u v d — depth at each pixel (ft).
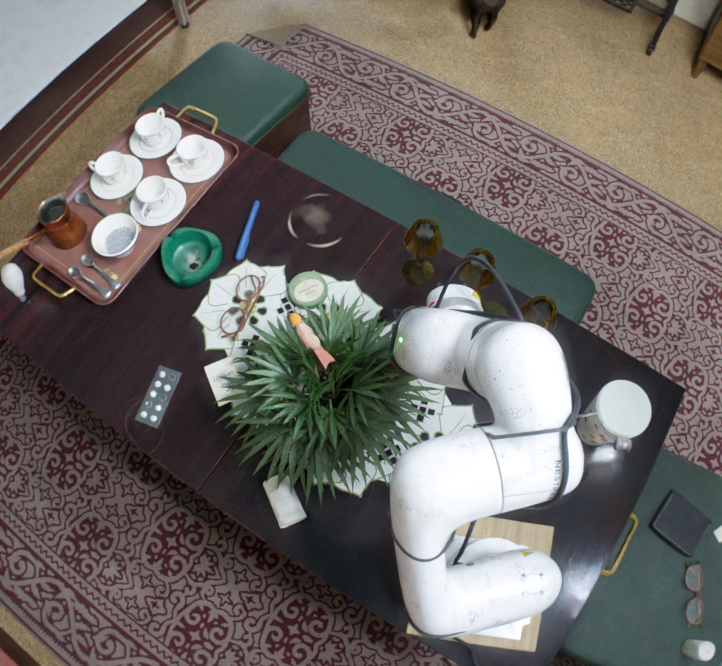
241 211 3.663
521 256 4.232
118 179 3.626
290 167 3.803
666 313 5.585
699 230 5.993
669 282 5.725
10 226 5.919
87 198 3.681
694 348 5.440
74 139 6.401
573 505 2.978
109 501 4.793
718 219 6.087
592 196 6.121
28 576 4.488
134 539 4.673
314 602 4.520
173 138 3.843
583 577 2.827
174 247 3.499
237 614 4.462
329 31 7.114
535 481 1.596
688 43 7.312
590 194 6.131
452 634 1.919
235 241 3.576
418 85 6.707
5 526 4.651
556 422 1.601
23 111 6.596
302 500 2.979
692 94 6.878
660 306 5.615
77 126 6.483
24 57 5.995
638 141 6.492
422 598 1.786
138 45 7.025
